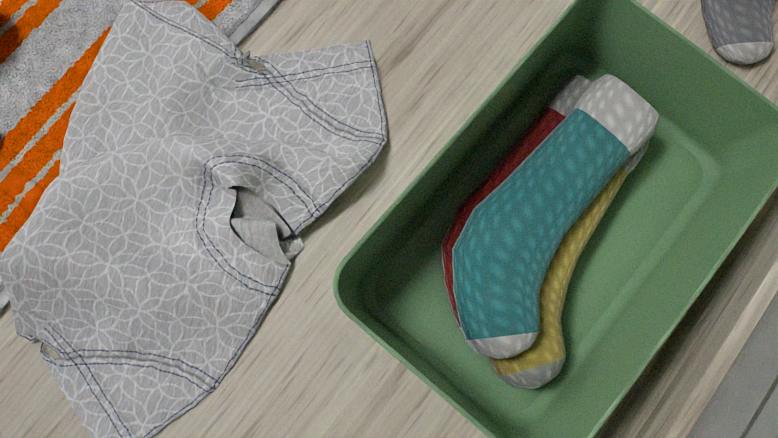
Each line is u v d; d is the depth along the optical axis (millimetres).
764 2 384
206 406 338
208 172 338
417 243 357
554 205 321
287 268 349
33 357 342
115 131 353
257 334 347
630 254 358
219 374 340
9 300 346
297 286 353
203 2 387
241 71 371
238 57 374
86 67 376
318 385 342
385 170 369
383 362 345
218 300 335
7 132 366
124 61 366
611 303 352
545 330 323
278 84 377
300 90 376
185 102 361
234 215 356
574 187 324
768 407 242
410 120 376
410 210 331
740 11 381
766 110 313
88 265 322
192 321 336
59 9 384
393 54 385
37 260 315
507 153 360
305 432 336
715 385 287
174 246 345
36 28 381
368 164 352
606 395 286
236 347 343
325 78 379
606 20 343
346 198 365
